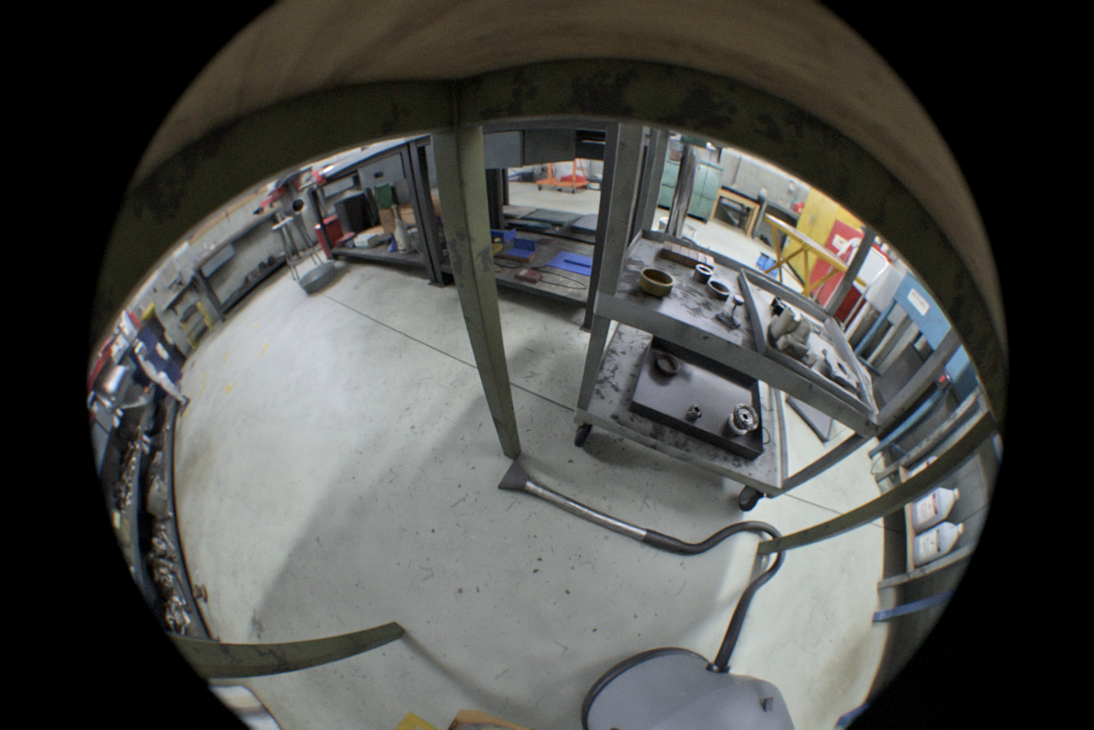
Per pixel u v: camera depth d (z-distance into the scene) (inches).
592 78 3.79
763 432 23.93
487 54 2.95
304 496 22.70
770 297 19.58
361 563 19.17
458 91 4.99
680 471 28.19
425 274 59.29
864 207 2.16
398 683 10.21
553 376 37.82
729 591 17.56
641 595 19.04
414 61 2.45
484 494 26.49
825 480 23.99
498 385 18.09
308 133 2.44
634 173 9.14
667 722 3.89
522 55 3.21
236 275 64.96
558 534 23.86
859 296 43.57
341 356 40.04
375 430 30.75
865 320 43.75
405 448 29.46
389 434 30.56
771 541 18.51
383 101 3.49
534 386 36.56
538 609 18.49
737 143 3.54
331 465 26.46
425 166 34.38
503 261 50.79
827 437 27.92
